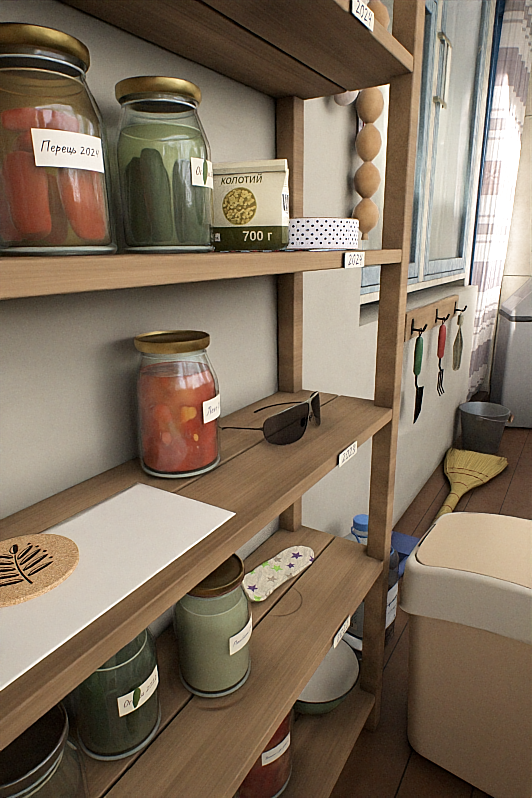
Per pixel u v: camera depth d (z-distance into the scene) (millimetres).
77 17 515
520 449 2512
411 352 1707
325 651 741
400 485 1829
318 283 1053
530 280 2789
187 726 617
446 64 1707
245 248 625
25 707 306
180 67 643
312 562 945
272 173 606
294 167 838
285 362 942
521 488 2109
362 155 1072
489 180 2463
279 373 956
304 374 1058
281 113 825
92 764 573
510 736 863
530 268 3076
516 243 3082
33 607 386
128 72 577
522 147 2943
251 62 660
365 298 1419
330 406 868
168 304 685
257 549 979
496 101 2363
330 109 991
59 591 404
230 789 548
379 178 1078
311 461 645
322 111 966
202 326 753
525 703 828
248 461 648
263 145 819
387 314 814
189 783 551
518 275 3120
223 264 408
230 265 416
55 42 381
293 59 655
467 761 935
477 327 2693
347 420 796
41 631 362
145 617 388
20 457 530
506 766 886
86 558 447
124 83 492
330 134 1006
